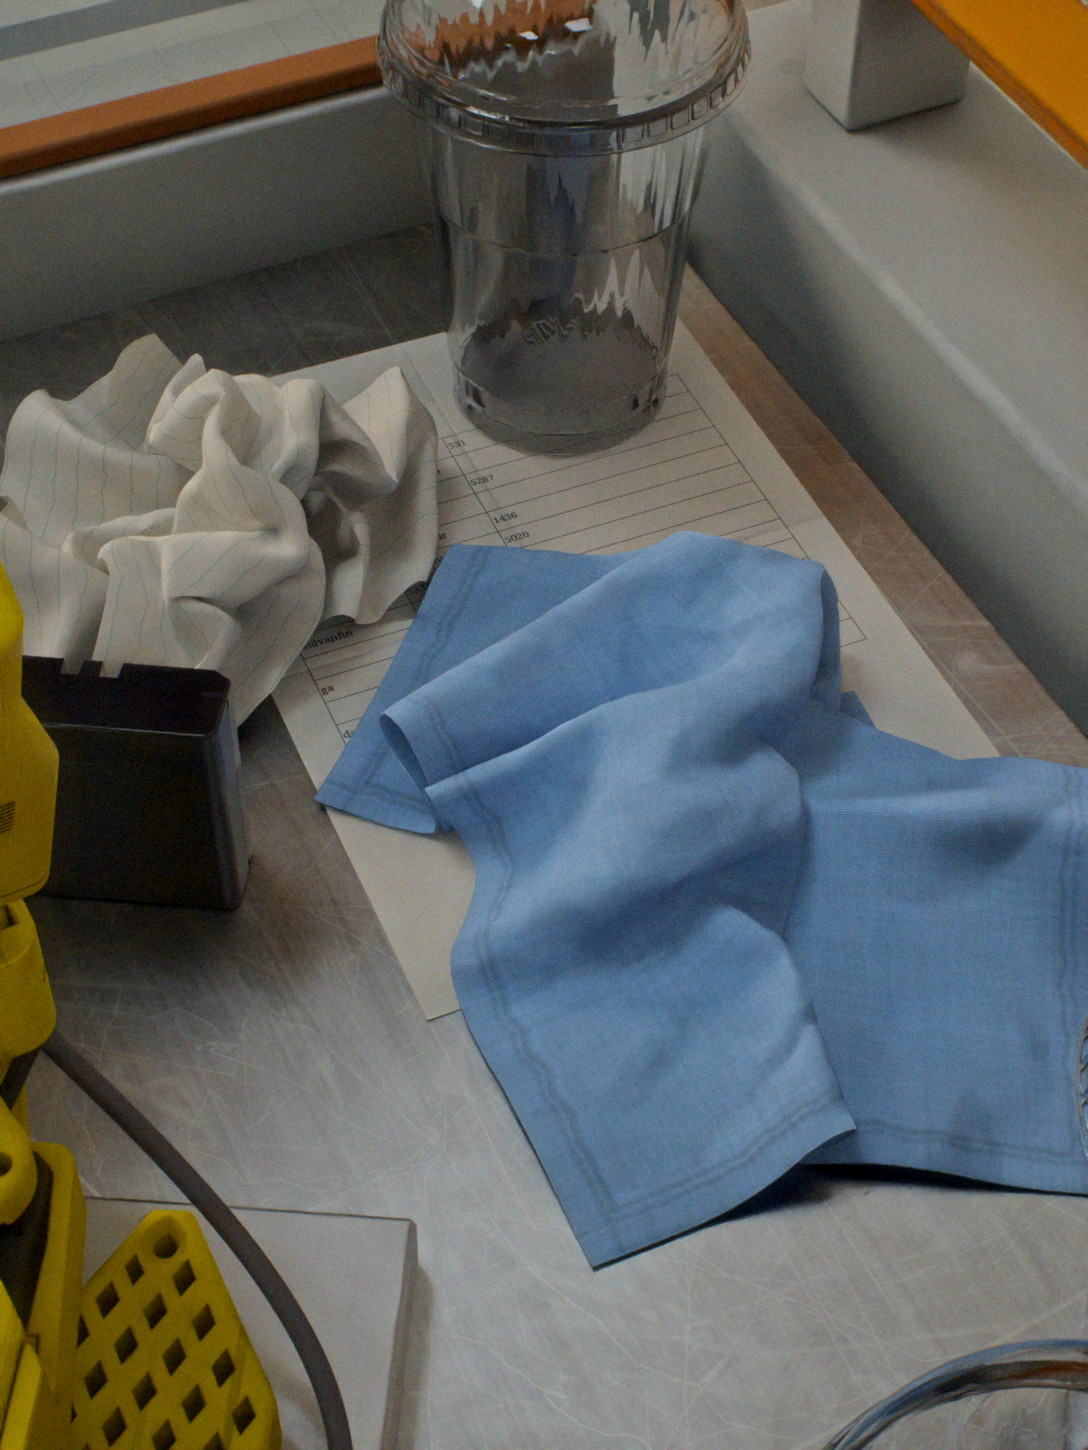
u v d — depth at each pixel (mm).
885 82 759
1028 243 731
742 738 594
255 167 740
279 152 740
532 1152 550
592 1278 529
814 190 748
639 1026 566
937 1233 537
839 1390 512
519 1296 526
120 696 556
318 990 580
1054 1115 557
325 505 663
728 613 628
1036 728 639
